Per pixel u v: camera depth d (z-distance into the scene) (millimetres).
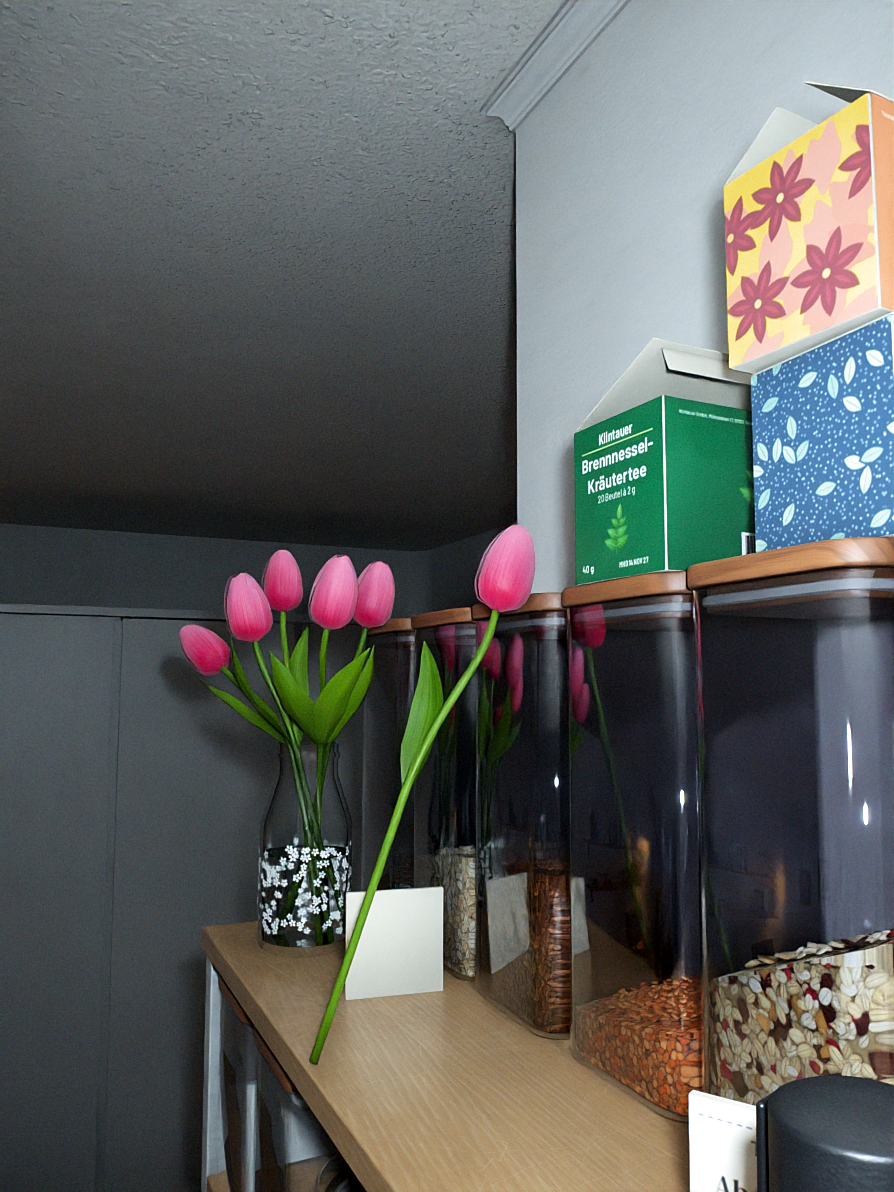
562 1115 372
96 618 2342
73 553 2923
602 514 418
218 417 1709
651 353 400
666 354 397
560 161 707
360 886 2573
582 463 434
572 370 678
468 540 3088
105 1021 2291
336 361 1412
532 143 749
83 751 2302
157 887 2348
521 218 761
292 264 1086
